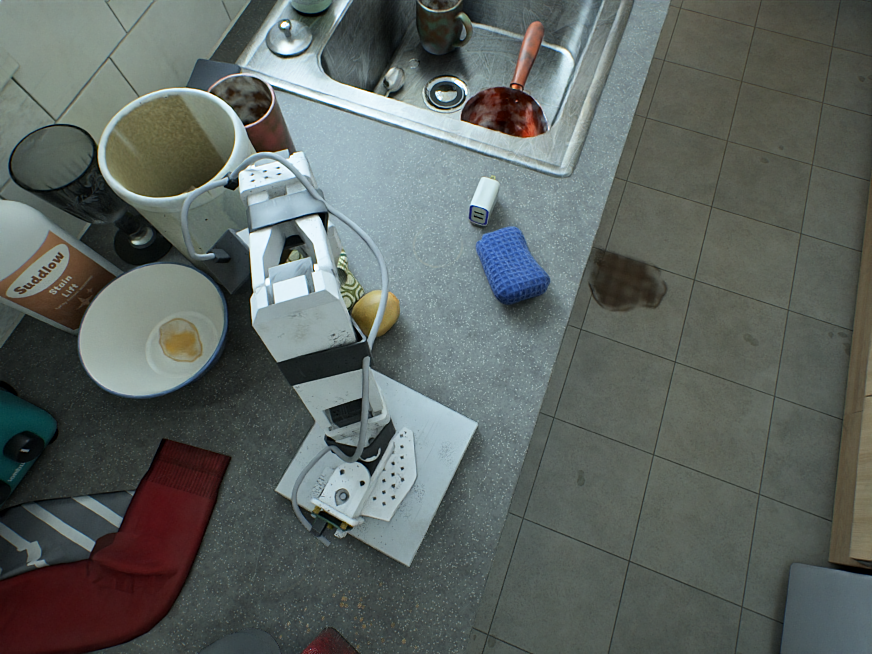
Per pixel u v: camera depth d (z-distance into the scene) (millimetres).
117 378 494
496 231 569
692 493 1369
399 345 554
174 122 476
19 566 459
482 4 908
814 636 1111
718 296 1570
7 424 444
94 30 530
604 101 672
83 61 530
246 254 414
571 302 572
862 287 1557
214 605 466
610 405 1451
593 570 1303
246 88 575
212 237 468
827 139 1777
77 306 510
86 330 492
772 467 1393
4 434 444
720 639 1252
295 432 521
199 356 540
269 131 556
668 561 1311
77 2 505
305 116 662
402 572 476
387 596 469
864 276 1567
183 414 527
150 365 535
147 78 612
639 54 701
